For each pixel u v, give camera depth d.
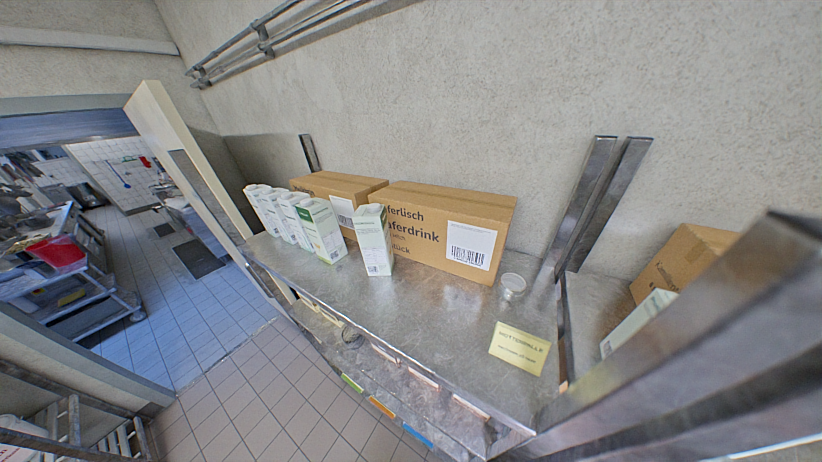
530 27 0.348
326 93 0.668
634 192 0.395
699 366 0.096
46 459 0.691
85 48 0.778
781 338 0.072
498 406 0.278
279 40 0.596
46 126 1.365
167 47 0.982
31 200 3.504
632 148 0.334
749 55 0.240
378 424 1.292
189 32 0.889
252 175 1.384
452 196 0.502
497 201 0.463
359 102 0.621
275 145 1.013
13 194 1.635
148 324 1.985
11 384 0.763
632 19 0.283
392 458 1.146
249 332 1.910
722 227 0.347
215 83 1.005
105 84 0.860
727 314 0.081
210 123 1.251
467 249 0.452
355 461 1.137
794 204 0.282
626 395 0.133
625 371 0.134
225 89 0.984
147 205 5.099
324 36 0.560
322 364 1.642
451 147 0.548
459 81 0.454
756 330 0.075
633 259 0.458
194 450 1.156
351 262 0.585
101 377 1.041
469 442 0.525
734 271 0.083
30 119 1.290
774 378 0.088
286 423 1.298
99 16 0.783
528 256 0.578
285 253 0.637
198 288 2.459
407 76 0.506
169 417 1.300
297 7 0.552
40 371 0.841
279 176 1.171
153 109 0.602
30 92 0.687
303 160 0.951
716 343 0.087
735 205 0.324
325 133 0.774
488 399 0.286
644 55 0.296
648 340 0.123
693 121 0.304
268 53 0.676
